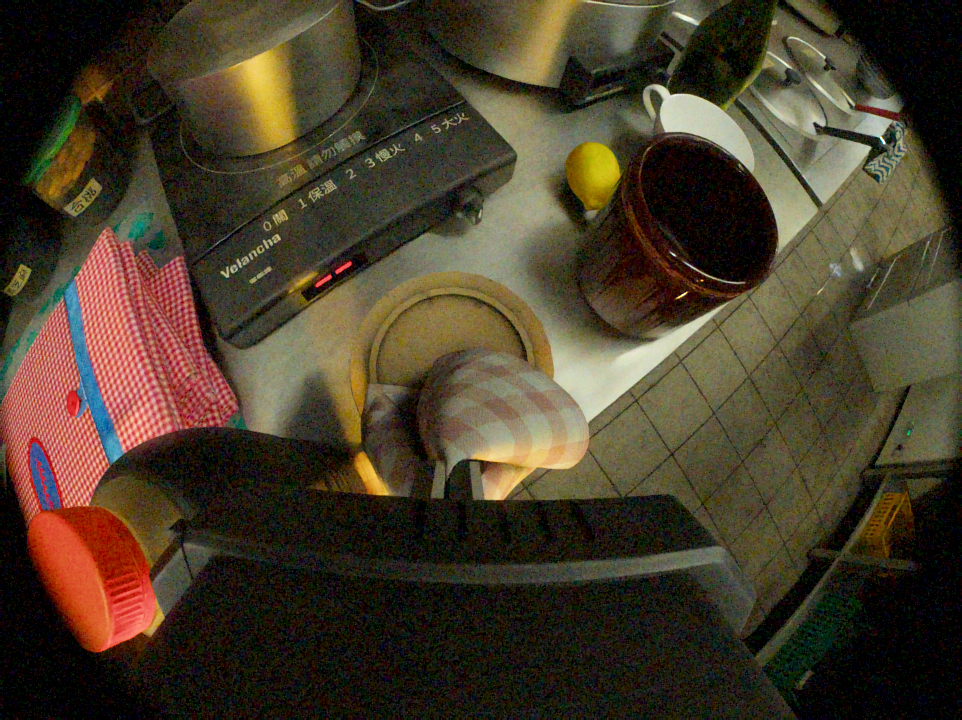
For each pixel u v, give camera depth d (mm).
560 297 397
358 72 347
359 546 63
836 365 1360
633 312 348
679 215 385
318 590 54
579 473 1200
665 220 404
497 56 397
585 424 222
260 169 332
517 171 420
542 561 62
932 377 1004
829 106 535
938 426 979
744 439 1263
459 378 222
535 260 402
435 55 447
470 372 227
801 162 479
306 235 329
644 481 1211
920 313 985
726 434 1260
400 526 71
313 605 51
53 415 256
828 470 1272
